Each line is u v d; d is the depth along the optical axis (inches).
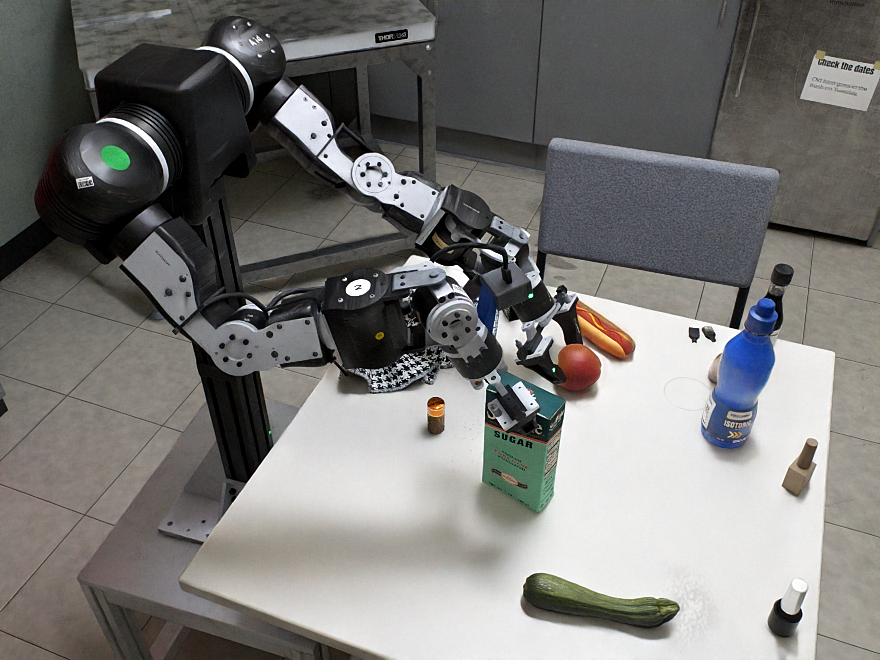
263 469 45.60
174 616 52.09
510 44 112.95
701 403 49.32
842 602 72.24
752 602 39.55
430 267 35.35
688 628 38.55
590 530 42.61
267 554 41.55
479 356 36.49
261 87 42.63
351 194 45.55
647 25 104.95
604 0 105.01
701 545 41.93
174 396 90.91
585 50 109.72
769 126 105.41
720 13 99.44
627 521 43.02
